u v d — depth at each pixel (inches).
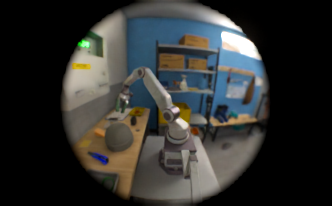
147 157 22.28
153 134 78.90
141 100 71.25
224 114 68.62
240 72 65.92
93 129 26.15
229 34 56.20
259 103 79.88
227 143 65.18
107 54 35.25
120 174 13.77
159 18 51.40
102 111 34.11
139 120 34.06
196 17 48.45
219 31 55.54
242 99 76.69
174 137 16.96
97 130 23.87
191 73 66.28
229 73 65.34
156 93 18.15
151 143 27.55
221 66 63.79
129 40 55.50
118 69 48.12
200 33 56.20
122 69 53.74
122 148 19.07
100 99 32.77
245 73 66.35
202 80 57.89
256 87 73.21
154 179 16.53
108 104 38.99
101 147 19.48
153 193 13.60
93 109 28.41
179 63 50.72
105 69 25.88
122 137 19.00
